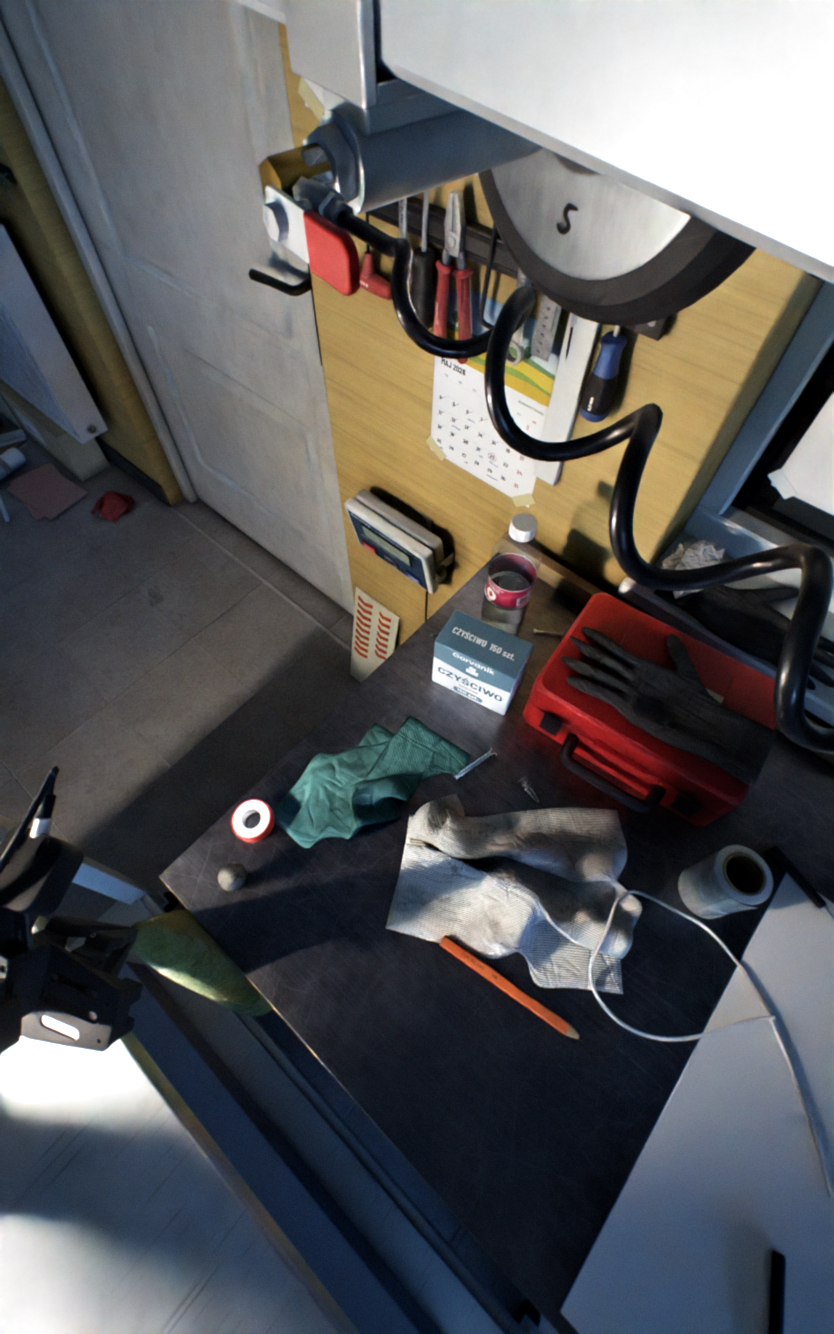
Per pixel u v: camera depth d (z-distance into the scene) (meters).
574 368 0.692
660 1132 0.584
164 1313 0.495
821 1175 0.568
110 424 2.037
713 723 0.695
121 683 1.800
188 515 2.161
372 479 1.156
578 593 0.906
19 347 1.705
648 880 0.710
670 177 0.153
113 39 0.984
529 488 0.884
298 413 1.350
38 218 1.396
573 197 0.334
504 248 0.647
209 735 1.715
